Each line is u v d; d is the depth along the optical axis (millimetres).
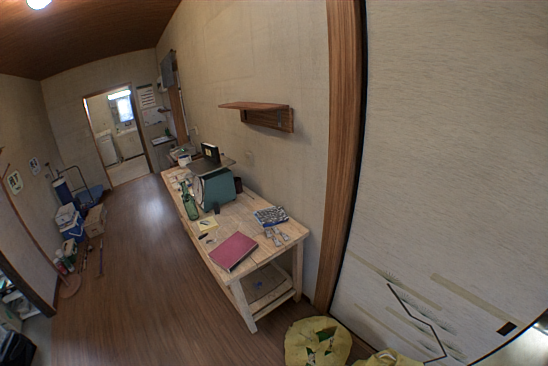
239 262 854
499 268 356
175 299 1424
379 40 468
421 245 595
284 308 1365
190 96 1903
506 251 335
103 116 4255
